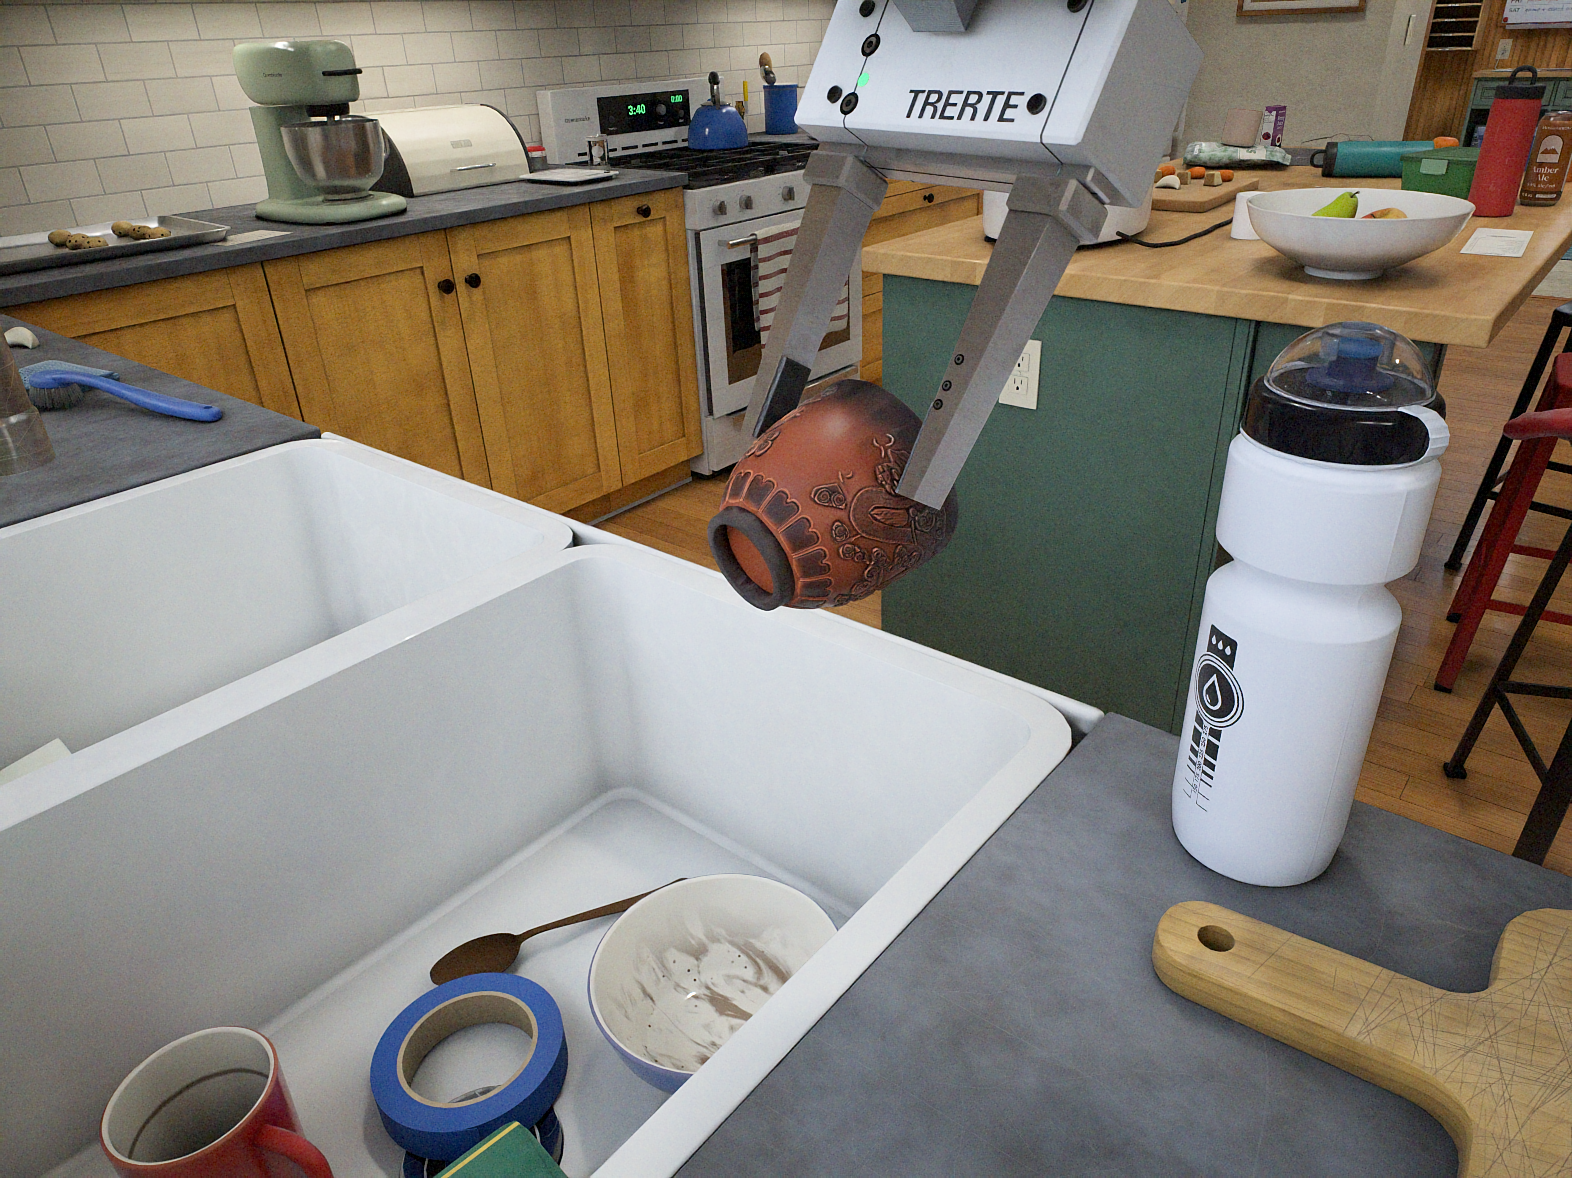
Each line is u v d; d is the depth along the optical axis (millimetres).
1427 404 373
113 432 1078
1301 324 1426
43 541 886
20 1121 581
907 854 701
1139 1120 369
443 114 2736
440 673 722
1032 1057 393
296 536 1056
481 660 747
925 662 646
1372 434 367
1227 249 1705
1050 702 608
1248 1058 390
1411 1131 362
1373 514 376
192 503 971
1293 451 381
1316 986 395
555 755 827
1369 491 373
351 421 2348
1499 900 454
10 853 542
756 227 3100
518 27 3053
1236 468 405
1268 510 393
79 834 566
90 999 594
